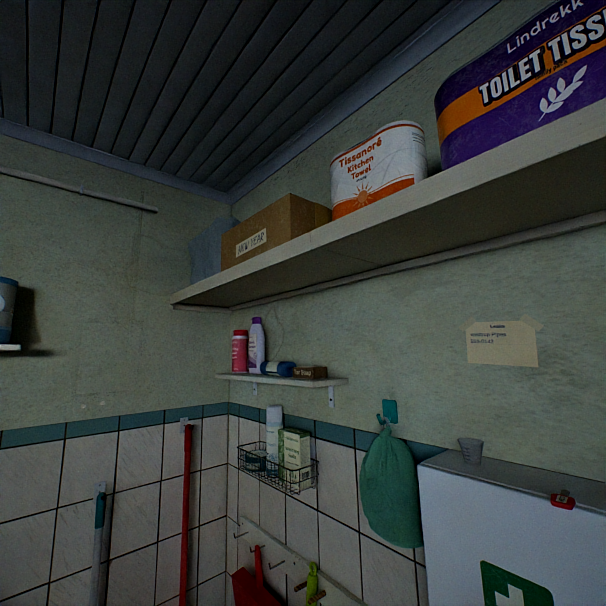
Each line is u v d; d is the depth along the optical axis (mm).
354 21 747
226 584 1278
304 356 1052
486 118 448
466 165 422
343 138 1011
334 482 900
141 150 1199
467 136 466
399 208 496
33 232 1059
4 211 1019
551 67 390
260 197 1375
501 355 611
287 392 1102
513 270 611
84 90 924
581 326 527
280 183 1265
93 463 1067
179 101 972
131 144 1165
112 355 1151
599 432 498
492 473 531
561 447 532
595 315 515
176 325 1314
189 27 753
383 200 521
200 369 1351
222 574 1280
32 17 722
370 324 858
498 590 469
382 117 897
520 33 422
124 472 1119
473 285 665
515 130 418
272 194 1302
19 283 1016
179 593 1121
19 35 762
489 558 481
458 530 518
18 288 1013
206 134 1125
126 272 1223
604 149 352
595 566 395
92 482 1057
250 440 1248
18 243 1029
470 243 656
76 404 1062
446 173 442
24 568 926
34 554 944
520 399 582
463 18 726
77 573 998
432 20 748
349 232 573
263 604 979
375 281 859
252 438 1238
